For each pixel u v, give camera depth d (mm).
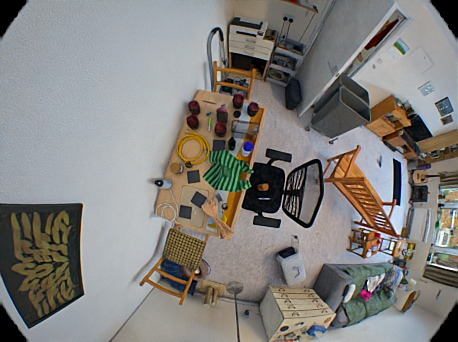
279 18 1160
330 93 1425
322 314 938
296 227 1822
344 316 927
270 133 1990
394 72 912
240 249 1785
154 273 1404
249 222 1834
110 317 513
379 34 712
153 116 795
